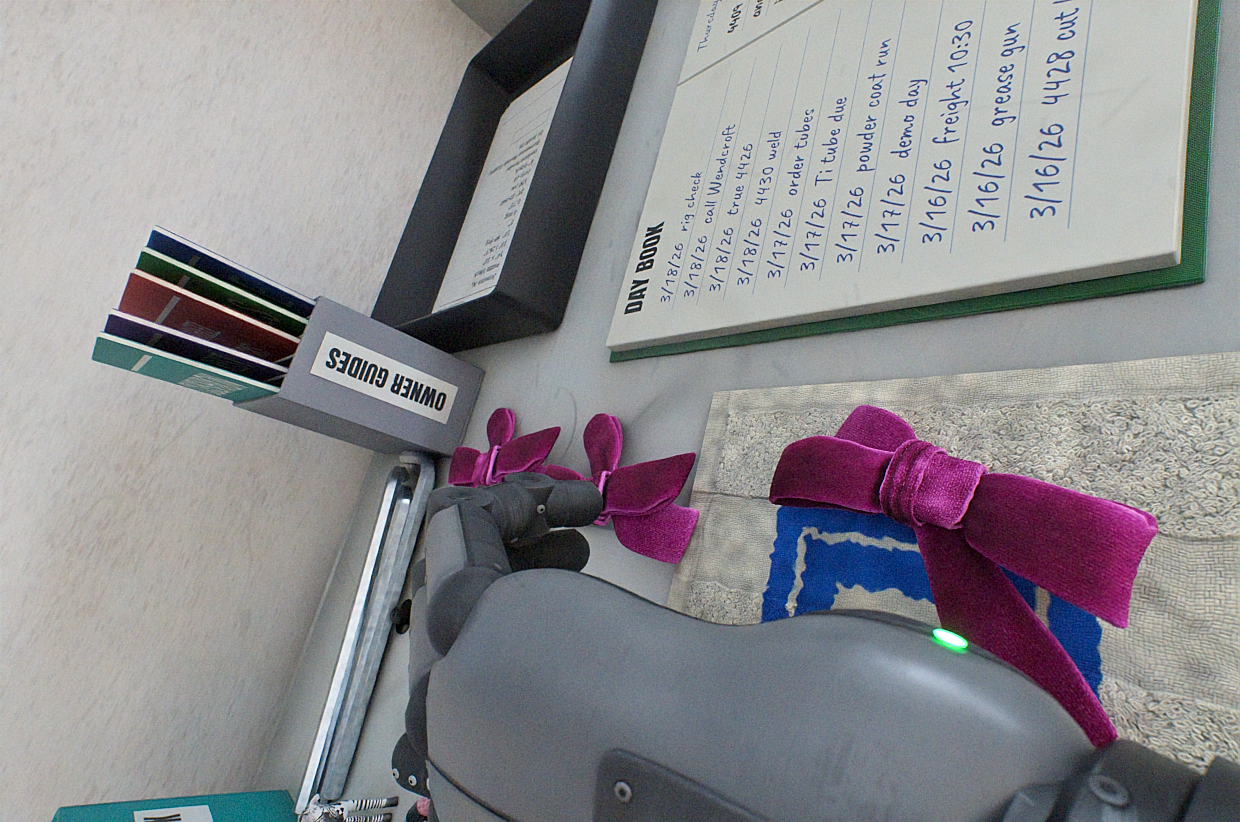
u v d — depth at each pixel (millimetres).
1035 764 72
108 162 484
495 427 421
